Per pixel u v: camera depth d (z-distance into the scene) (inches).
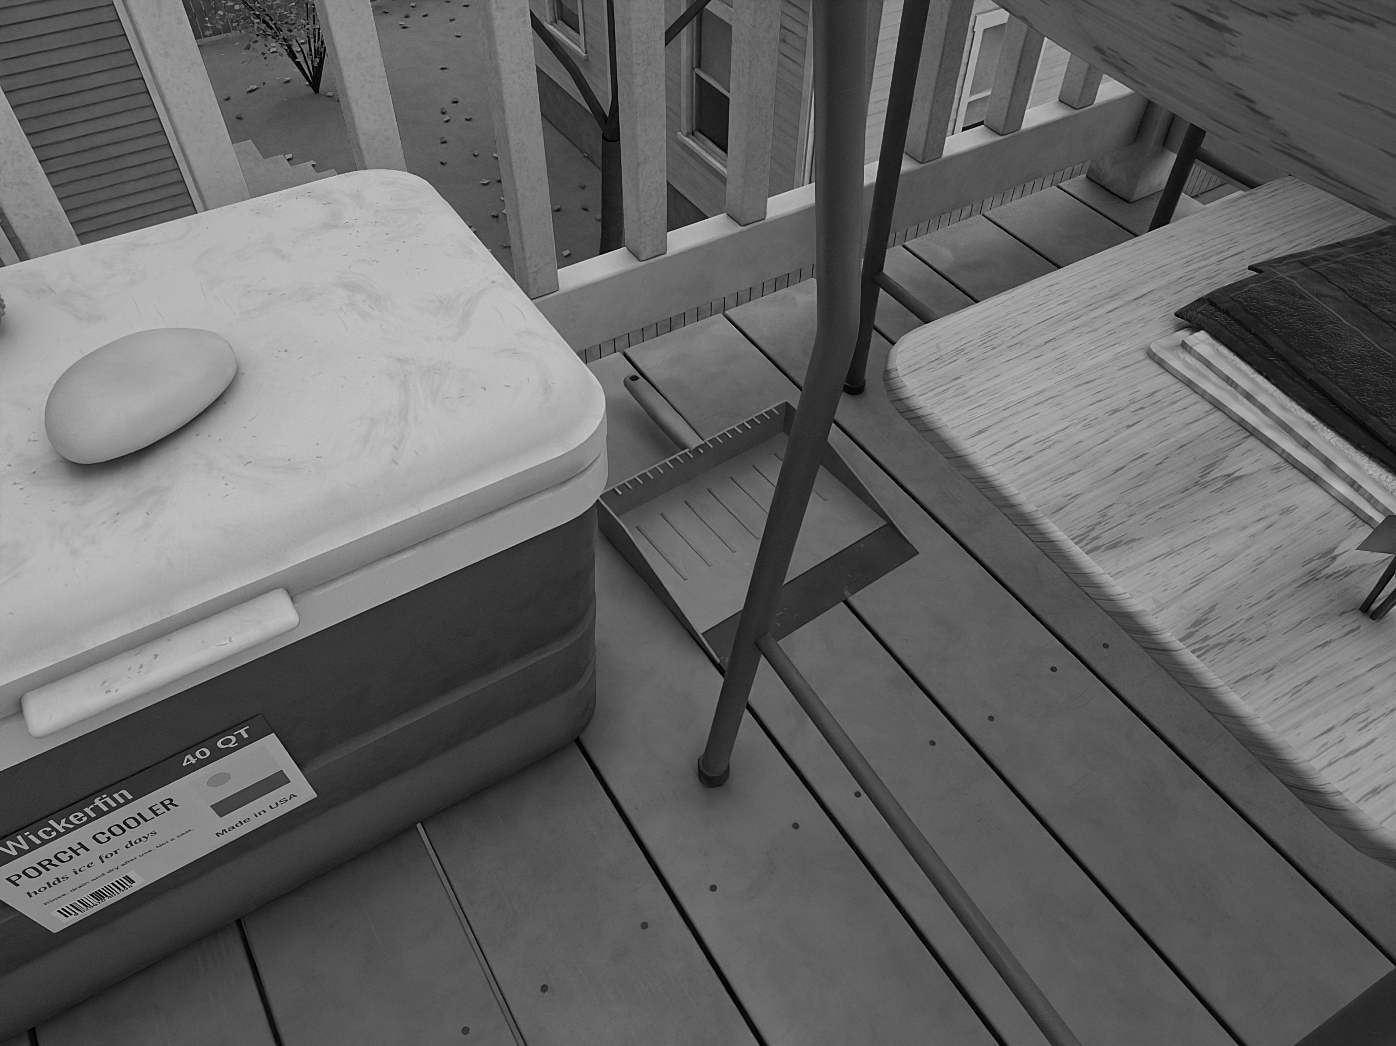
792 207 45.18
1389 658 15.97
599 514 40.37
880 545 40.55
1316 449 18.62
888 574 39.83
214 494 20.92
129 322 24.59
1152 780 34.16
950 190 49.93
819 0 15.59
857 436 44.94
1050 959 30.29
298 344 24.12
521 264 39.61
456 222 27.94
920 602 38.95
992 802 33.56
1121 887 31.74
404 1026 28.88
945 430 19.33
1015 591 39.37
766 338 49.39
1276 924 31.05
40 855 23.35
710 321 50.21
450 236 27.15
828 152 17.48
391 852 32.22
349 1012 29.11
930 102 45.62
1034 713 35.80
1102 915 31.16
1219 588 16.85
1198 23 9.45
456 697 28.41
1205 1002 29.69
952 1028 29.00
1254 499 18.18
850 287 19.76
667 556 40.08
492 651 27.77
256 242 26.86
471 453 22.47
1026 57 46.87
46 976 26.78
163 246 26.69
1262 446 19.08
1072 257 54.14
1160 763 34.57
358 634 24.17
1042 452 18.91
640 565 39.07
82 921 26.02
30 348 23.90
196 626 20.76
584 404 24.01
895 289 41.25
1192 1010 29.40
